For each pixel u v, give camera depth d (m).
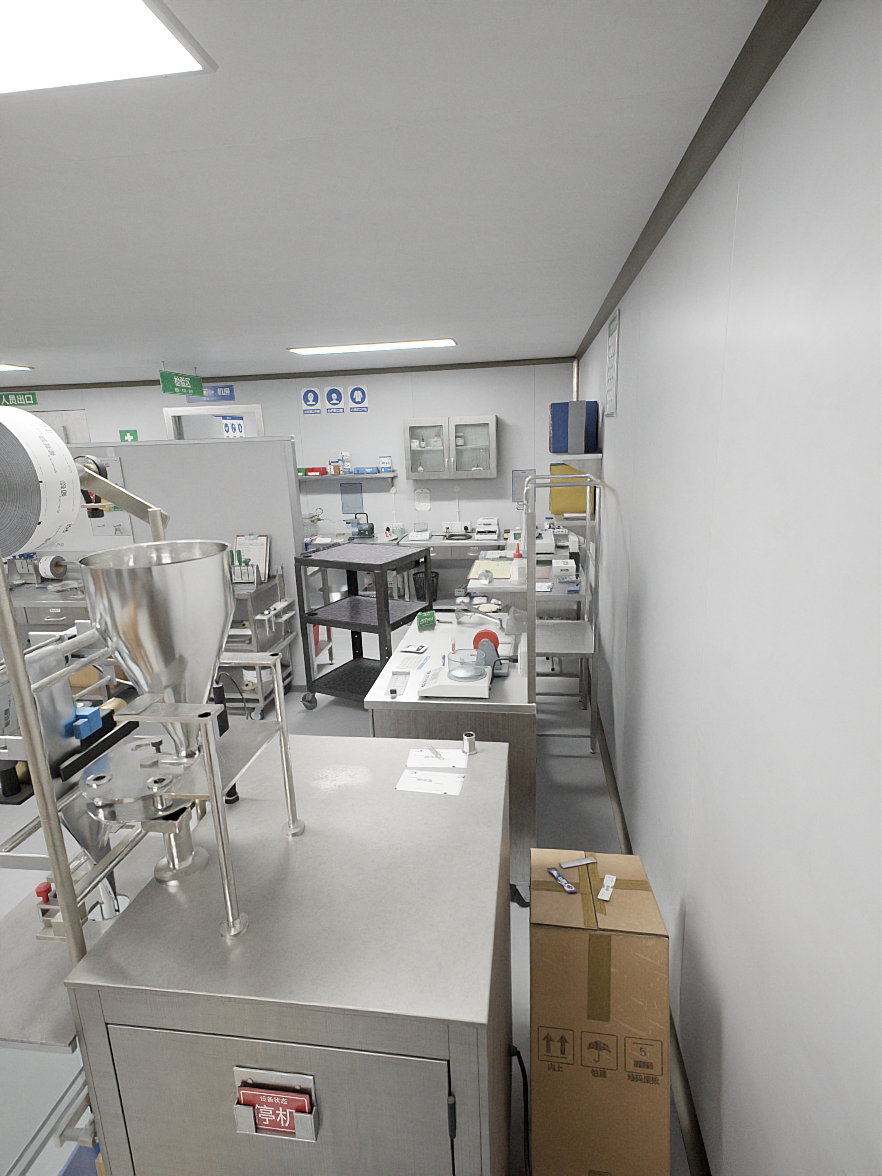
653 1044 1.344
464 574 6.217
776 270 1.050
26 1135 1.665
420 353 4.873
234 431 8.158
